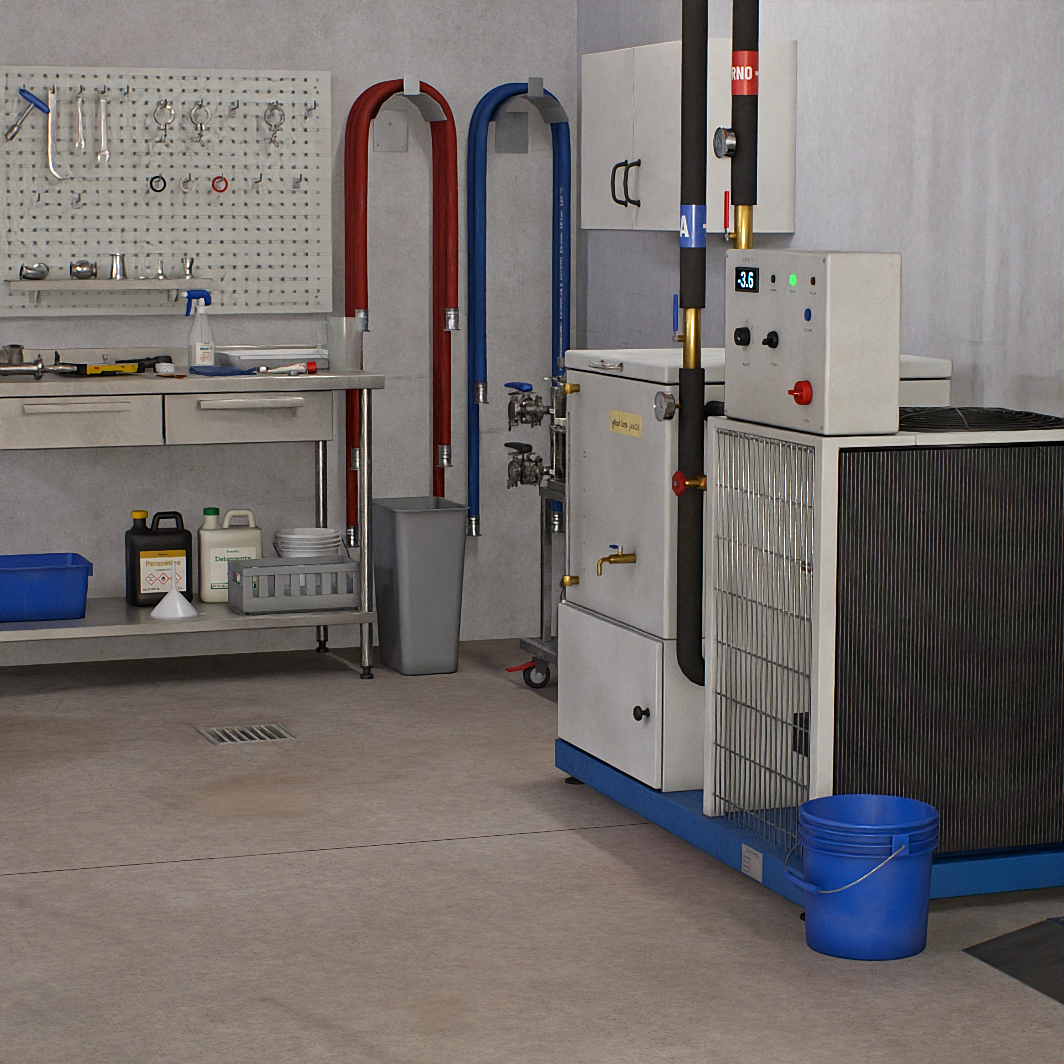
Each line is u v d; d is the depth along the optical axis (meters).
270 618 7.682
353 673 7.909
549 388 8.507
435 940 5.026
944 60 6.153
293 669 7.974
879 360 5.059
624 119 7.247
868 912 4.875
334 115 8.166
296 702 7.443
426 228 8.307
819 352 5.047
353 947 4.977
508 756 6.717
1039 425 5.260
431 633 7.864
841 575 5.076
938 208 6.210
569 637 6.323
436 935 5.061
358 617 7.771
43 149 7.850
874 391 5.063
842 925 4.894
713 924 5.142
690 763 5.864
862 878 4.824
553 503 8.499
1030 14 5.780
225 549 7.941
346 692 7.598
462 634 8.504
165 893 5.364
